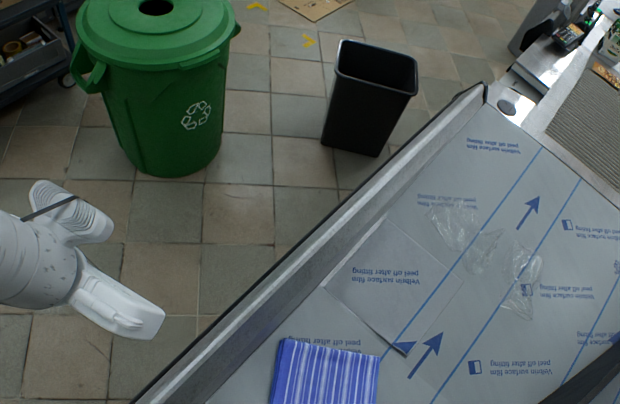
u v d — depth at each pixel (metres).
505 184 1.153
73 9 2.191
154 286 1.691
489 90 1.281
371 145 2.168
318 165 2.156
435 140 1.064
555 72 1.443
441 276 1.042
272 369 0.894
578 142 1.278
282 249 1.894
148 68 1.302
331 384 0.895
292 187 2.059
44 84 2.032
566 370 0.993
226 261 1.810
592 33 1.709
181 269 1.749
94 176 1.855
